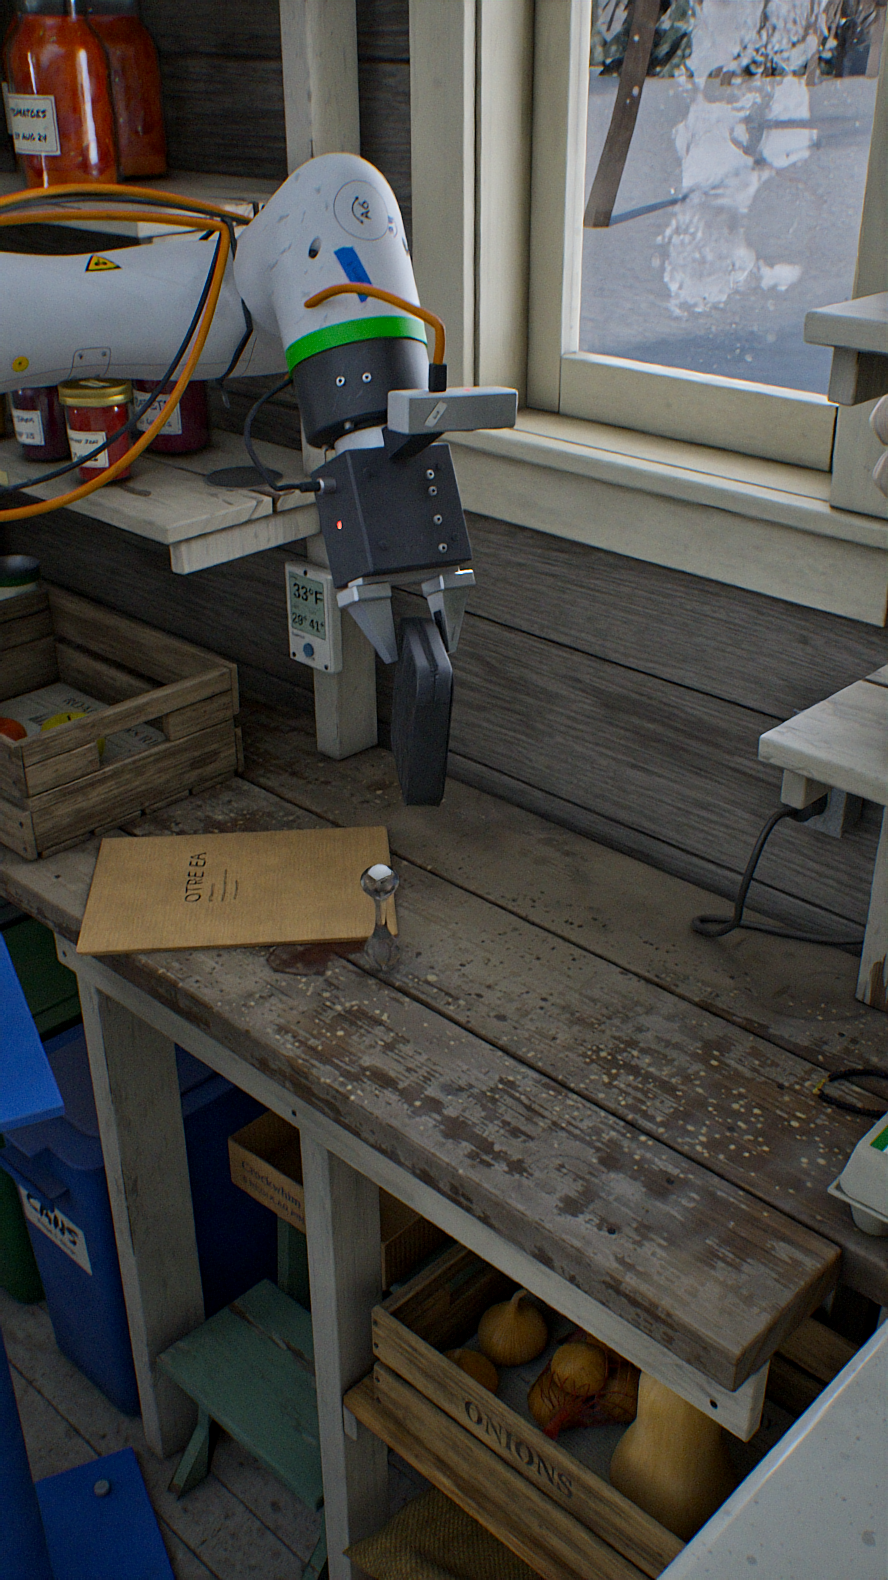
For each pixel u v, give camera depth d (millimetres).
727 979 1321
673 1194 1083
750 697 1375
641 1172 1103
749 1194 1090
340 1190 1360
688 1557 767
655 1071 1207
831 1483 803
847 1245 1039
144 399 1610
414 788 1012
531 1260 1124
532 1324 1476
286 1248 1845
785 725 1020
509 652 1578
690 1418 1221
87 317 1077
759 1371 990
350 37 1384
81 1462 1897
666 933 1386
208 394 1786
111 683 1801
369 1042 1243
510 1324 1469
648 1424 1247
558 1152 1123
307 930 1385
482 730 1652
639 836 1538
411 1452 1412
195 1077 1835
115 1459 1886
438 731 996
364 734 1718
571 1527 1277
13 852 1525
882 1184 1012
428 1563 1529
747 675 1369
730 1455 1302
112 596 2102
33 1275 2099
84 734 1496
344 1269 1407
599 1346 1421
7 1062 1251
